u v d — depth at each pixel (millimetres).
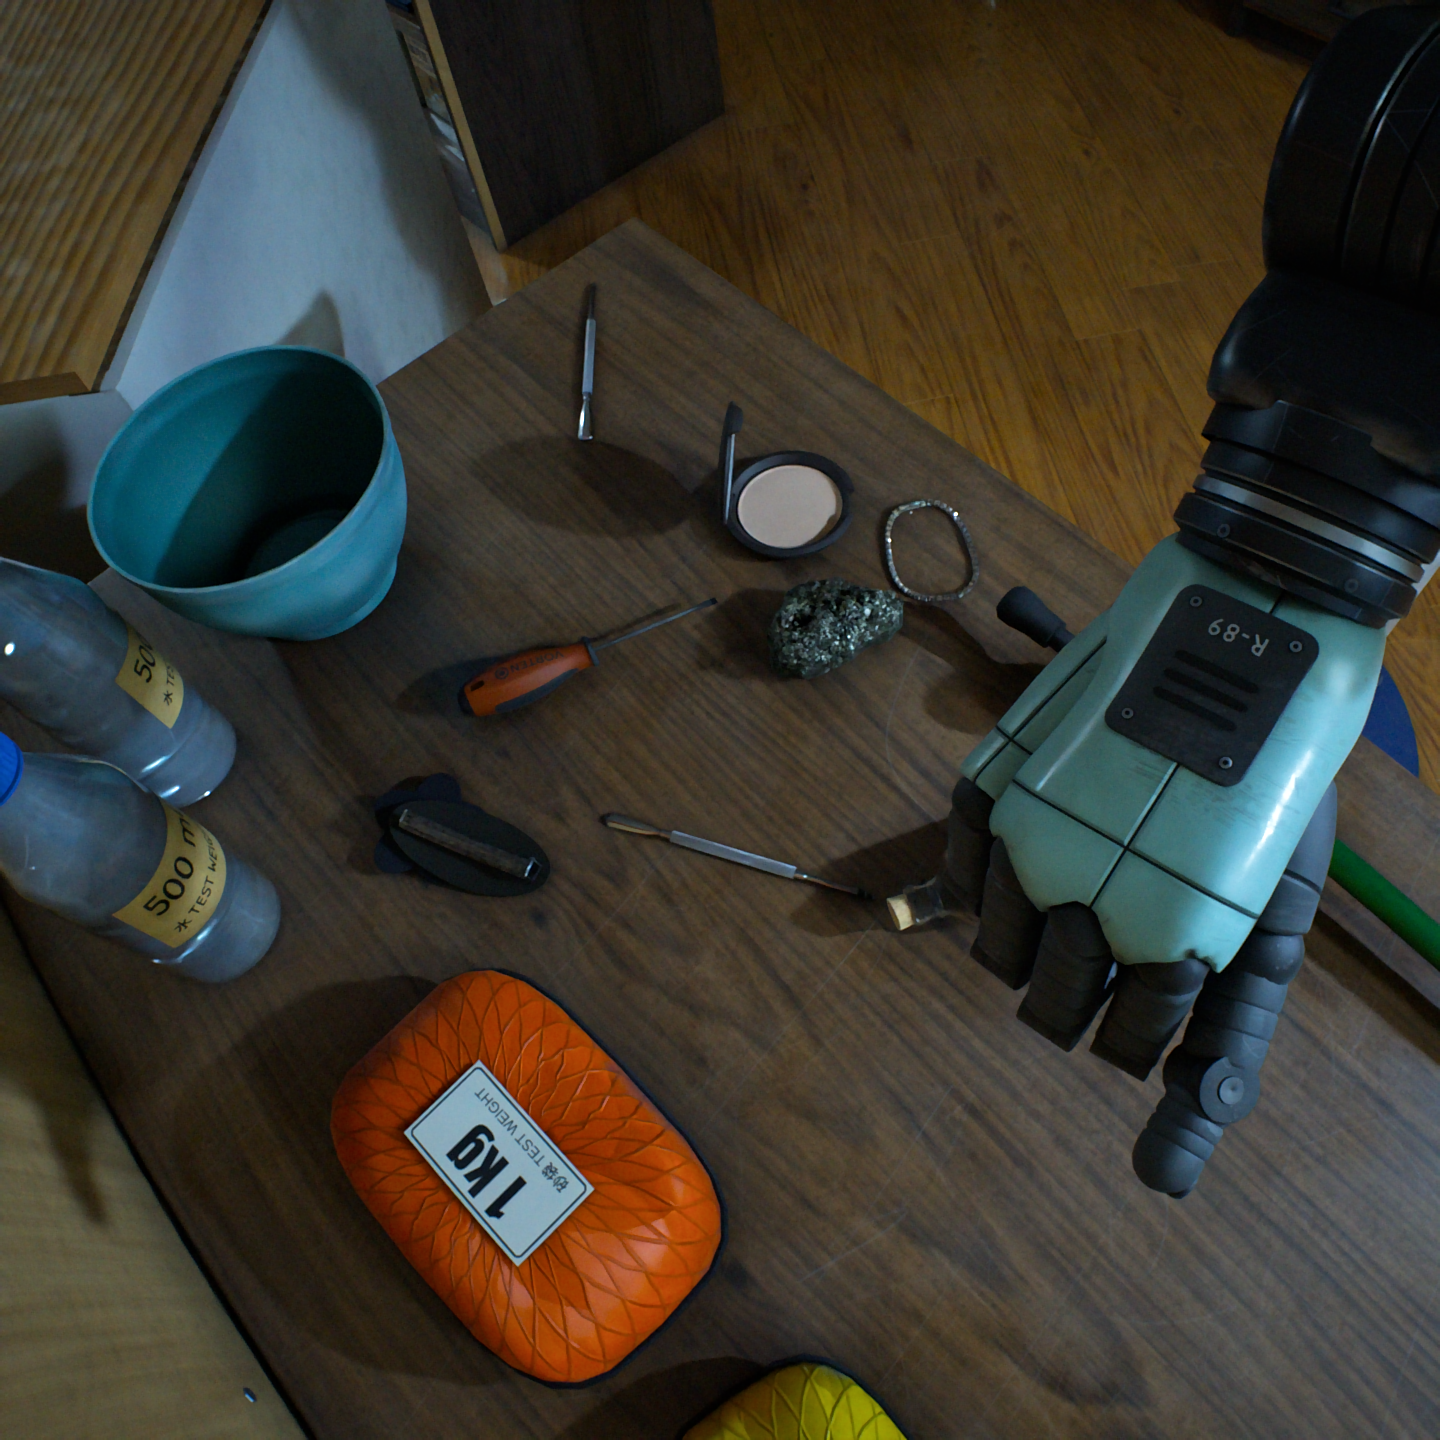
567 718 586
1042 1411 415
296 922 547
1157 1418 408
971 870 295
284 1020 524
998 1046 485
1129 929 248
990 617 589
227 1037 522
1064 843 258
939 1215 455
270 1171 490
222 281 856
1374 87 221
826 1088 484
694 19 1810
